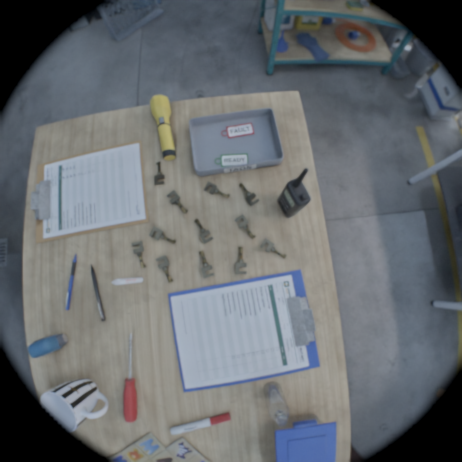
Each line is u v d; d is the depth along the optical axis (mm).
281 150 554
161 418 474
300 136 598
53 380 483
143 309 518
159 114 563
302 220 558
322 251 544
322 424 408
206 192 569
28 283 525
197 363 495
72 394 393
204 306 517
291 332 508
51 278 528
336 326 514
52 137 597
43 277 528
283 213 560
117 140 594
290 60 1450
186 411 478
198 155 583
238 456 459
